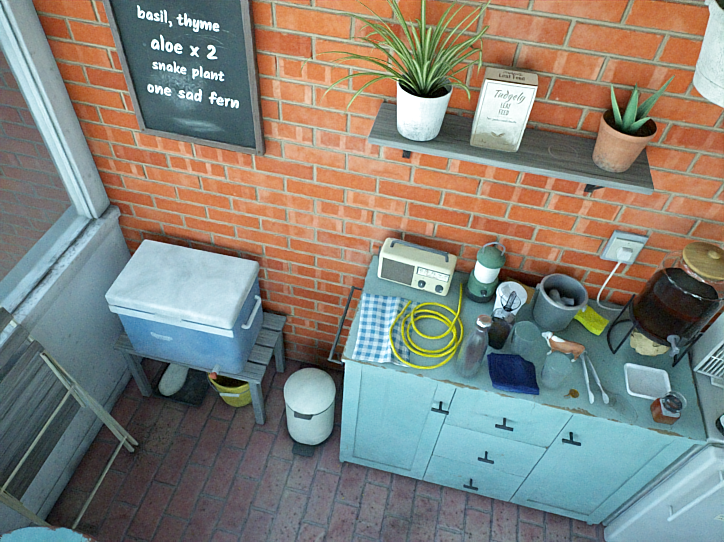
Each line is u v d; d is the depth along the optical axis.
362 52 1.420
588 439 1.710
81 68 1.659
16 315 1.719
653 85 1.317
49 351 1.912
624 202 1.572
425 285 1.817
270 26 1.426
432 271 1.756
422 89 1.325
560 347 1.659
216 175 1.856
